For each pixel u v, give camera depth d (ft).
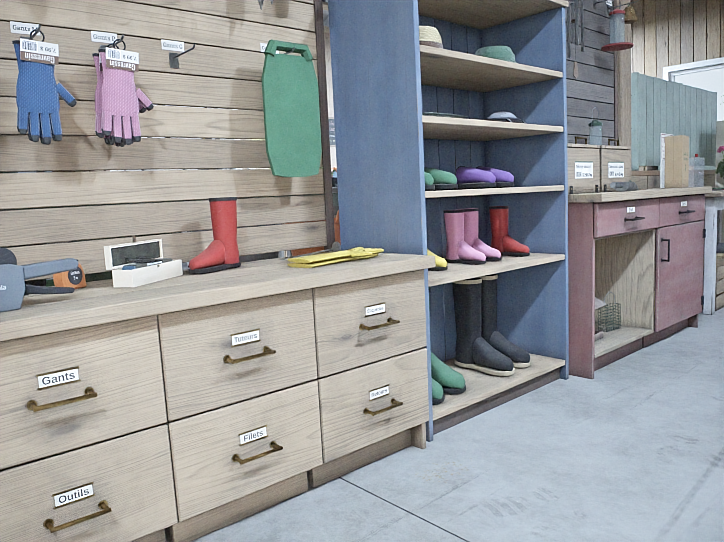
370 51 6.563
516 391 7.846
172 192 5.853
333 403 5.464
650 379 8.300
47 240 5.129
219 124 6.137
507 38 8.525
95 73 5.297
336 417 5.499
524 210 8.672
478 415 7.324
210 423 4.650
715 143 16.466
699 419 6.801
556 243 8.346
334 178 13.312
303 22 6.735
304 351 5.210
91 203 5.353
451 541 4.690
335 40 6.977
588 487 5.414
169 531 5.016
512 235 8.879
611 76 11.530
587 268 8.291
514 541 4.641
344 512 5.212
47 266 4.143
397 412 6.028
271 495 5.355
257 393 4.918
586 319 8.394
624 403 7.448
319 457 5.396
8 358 3.683
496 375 7.867
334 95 7.110
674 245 9.914
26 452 3.782
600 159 9.053
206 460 4.645
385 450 6.280
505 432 6.766
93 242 5.387
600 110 11.315
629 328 9.832
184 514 4.547
